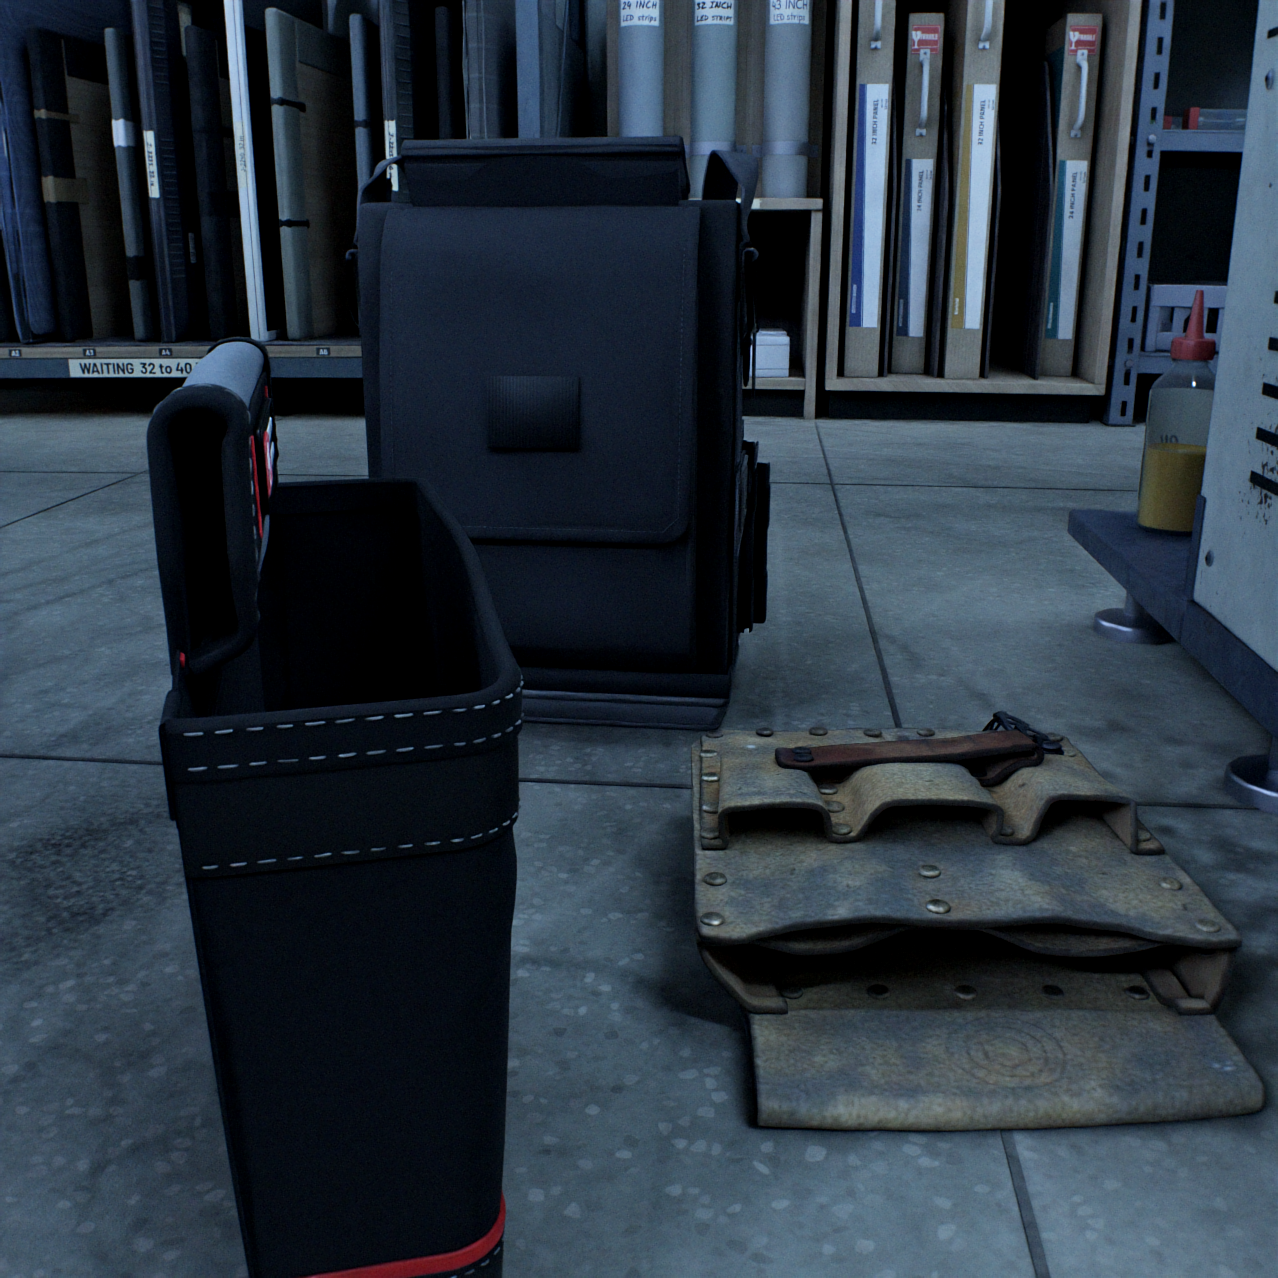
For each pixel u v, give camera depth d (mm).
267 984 259
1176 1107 421
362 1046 270
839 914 464
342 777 244
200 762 236
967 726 781
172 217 2054
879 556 1198
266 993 260
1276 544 580
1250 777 672
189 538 293
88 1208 387
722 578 735
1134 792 686
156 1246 373
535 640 732
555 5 2217
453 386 695
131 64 2028
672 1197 395
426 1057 274
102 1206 388
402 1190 287
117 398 2429
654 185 681
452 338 691
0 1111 431
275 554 471
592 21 2374
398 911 260
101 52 2186
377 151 2040
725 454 713
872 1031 458
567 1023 485
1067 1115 419
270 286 2123
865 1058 443
